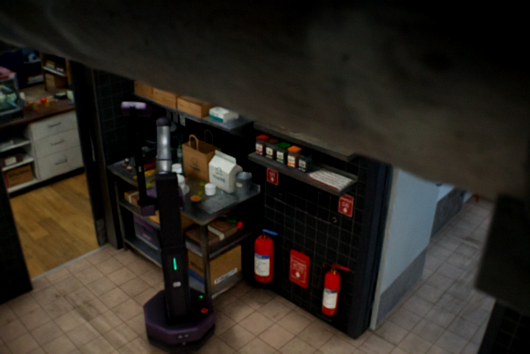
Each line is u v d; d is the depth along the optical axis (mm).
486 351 2843
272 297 4135
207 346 3627
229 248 4052
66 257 4627
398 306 3994
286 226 3815
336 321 3754
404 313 3915
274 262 4062
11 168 5642
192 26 295
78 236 4957
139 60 375
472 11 175
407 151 240
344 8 214
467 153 212
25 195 5733
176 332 3420
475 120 196
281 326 3819
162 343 3504
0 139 5423
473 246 4742
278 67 263
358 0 208
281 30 246
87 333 3724
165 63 346
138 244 4558
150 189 3296
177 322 3490
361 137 264
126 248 4718
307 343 3648
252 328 3801
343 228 3401
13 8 493
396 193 3212
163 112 4510
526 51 165
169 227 3166
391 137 241
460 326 3745
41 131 5635
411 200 3484
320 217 3525
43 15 441
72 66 4007
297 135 3282
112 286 4252
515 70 172
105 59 428
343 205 3330
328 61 234
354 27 215
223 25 273
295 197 3642
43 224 5155
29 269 4442
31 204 5540
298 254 3770
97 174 4519
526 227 219
